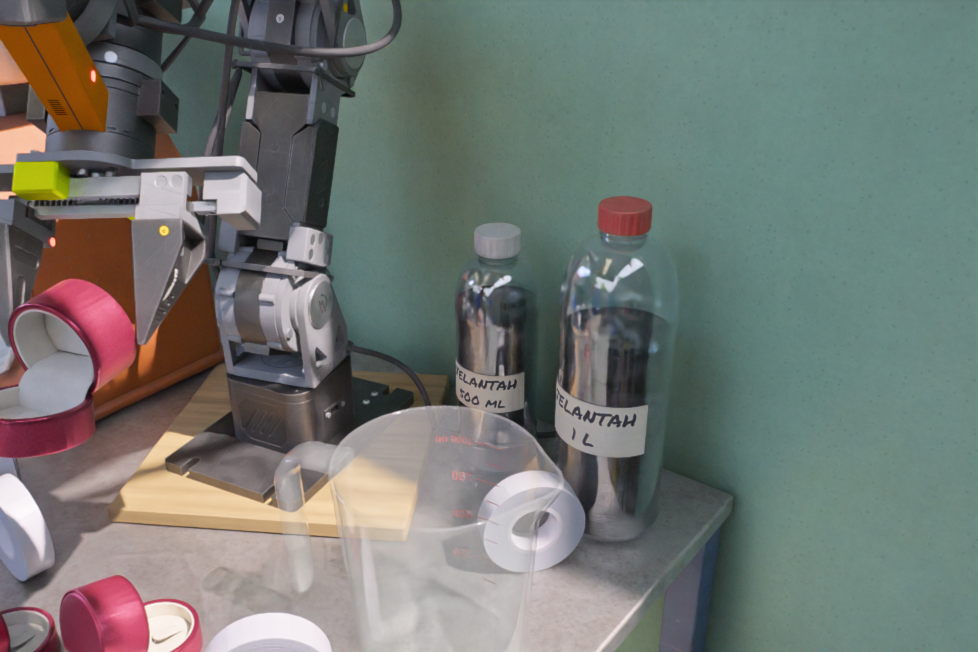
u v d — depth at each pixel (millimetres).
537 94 705
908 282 582
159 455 747
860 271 599
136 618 529
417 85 776
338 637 587
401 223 848
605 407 614
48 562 624
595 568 643
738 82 604
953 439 600
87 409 437
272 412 719
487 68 725
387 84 796
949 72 526
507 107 726
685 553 659
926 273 574
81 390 443
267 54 672
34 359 461
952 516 620
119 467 758
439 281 844
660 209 674
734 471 717
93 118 455
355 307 932
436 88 764
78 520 696
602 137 683
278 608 611
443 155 786
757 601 749
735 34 594
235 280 676
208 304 882
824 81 570
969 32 513
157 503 690
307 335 686
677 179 657
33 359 461
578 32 664
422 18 747
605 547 663
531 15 683
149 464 736
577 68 675
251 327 678
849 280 606
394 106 801
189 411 808
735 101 610
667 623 765
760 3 577
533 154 727
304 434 720
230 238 687
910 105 545
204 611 609
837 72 563
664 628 769
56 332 466
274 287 666
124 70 475
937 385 594
